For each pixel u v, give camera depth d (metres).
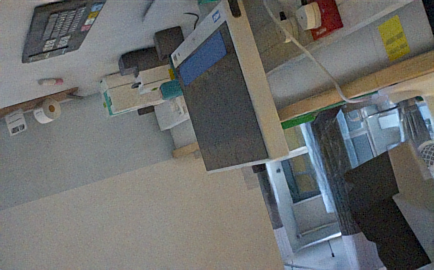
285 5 1.627
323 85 1.567
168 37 1.961
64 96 2.619
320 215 9.642
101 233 2.793
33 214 2.723
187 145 2.666
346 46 1.426
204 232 2.917
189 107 1.836
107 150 2.838
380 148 10.081
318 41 1.434
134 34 1.900
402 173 0.126
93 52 1.970
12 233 2.691
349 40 1.408
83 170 2.800
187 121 2.646
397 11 1.226
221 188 2.960
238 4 1.277
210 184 2.948
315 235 9.637
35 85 2.201
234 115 1.502
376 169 0.132
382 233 0.127
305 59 1.612
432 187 0.117
